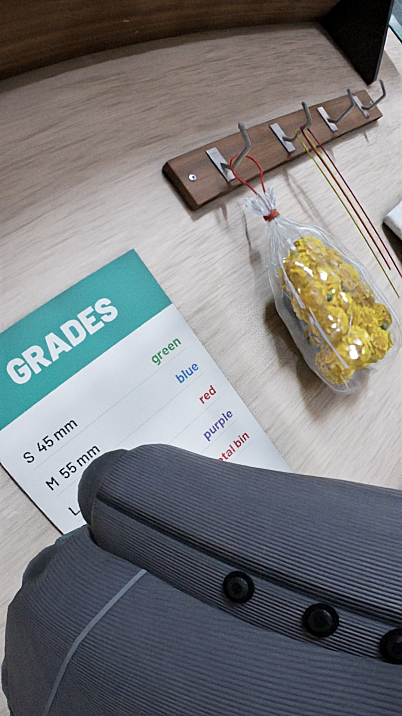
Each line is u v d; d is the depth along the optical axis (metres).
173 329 0.370
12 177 0.325
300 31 0.567
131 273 0.359
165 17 0.383
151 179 0.389
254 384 0.407
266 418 0.407
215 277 0.405
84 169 0.358
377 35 0.549
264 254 0.439
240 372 0.401
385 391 0.500
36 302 0.322
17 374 0.302
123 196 0.372
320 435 0.437
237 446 0.381
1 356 0.298
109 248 0.358
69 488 0.306
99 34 0.351
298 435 0.423
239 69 0.477
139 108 0.396
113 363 0.339
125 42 0.391
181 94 0.425
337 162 0.532
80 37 0.338
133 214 0.374
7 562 0.277
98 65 0.381
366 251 0.525
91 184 0.359
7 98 0.330
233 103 0.459
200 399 0.371
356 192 0.539
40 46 0.315
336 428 0.450
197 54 0.448
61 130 0.352
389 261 0.547
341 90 0.580
